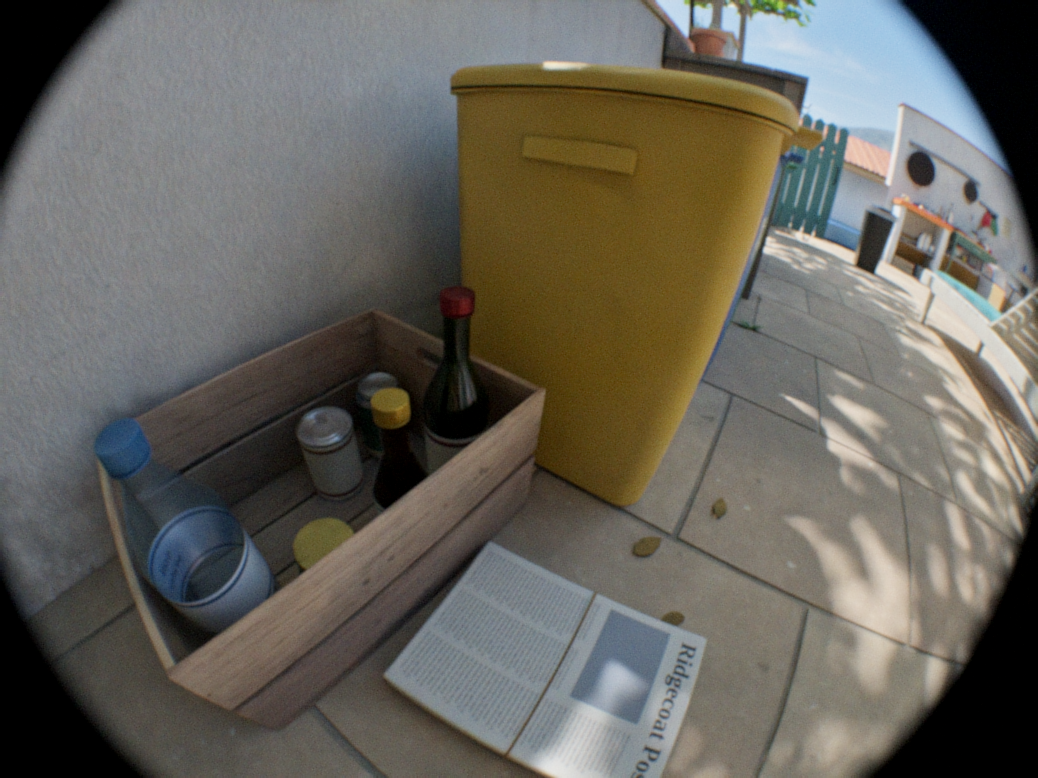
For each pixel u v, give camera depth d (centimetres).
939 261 290.7
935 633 28.5
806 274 189.8
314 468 47.0
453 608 37.4
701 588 43.3
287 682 24.4
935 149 254.6
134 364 34.3
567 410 51.5
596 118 31.8
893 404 82.1
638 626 36.3
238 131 34.2
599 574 45.4
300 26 32.6
